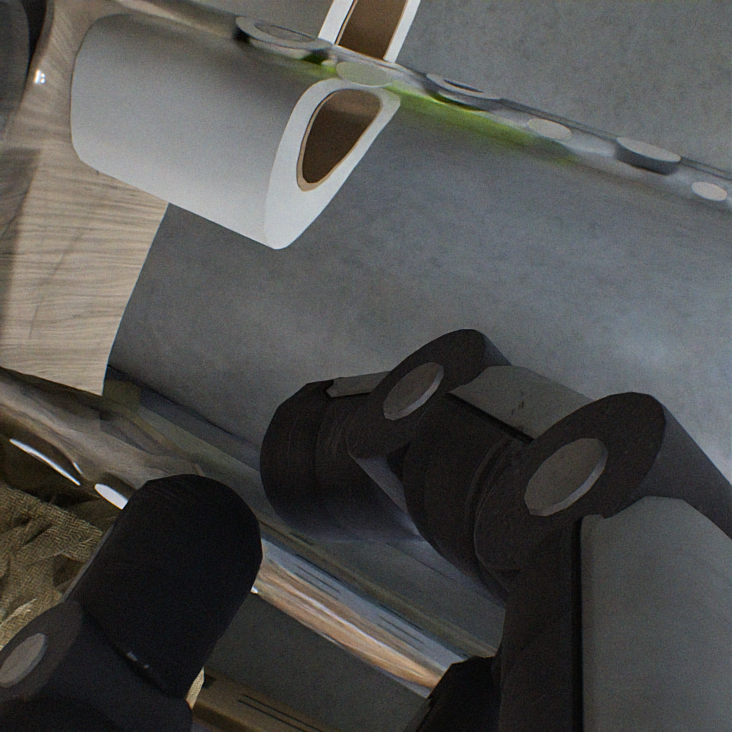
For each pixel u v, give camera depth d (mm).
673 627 119
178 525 194
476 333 171
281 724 1054
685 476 134
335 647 1150
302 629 1153
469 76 1115
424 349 176
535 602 128
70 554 290
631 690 114
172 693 190
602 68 1103
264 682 1158
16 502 290
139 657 187
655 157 236
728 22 1090
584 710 115
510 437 150
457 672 206
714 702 113
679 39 1095
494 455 150
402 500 169
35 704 179
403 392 171
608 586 124
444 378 168
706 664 116
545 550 131
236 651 1160
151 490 199
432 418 162
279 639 1155
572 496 136
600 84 1104
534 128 235
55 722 177
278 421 189
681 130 1099
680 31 1095
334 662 1151
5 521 288
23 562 285
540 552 132
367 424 172
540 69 1109
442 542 158
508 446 149
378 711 1149
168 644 189
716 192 230
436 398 166
